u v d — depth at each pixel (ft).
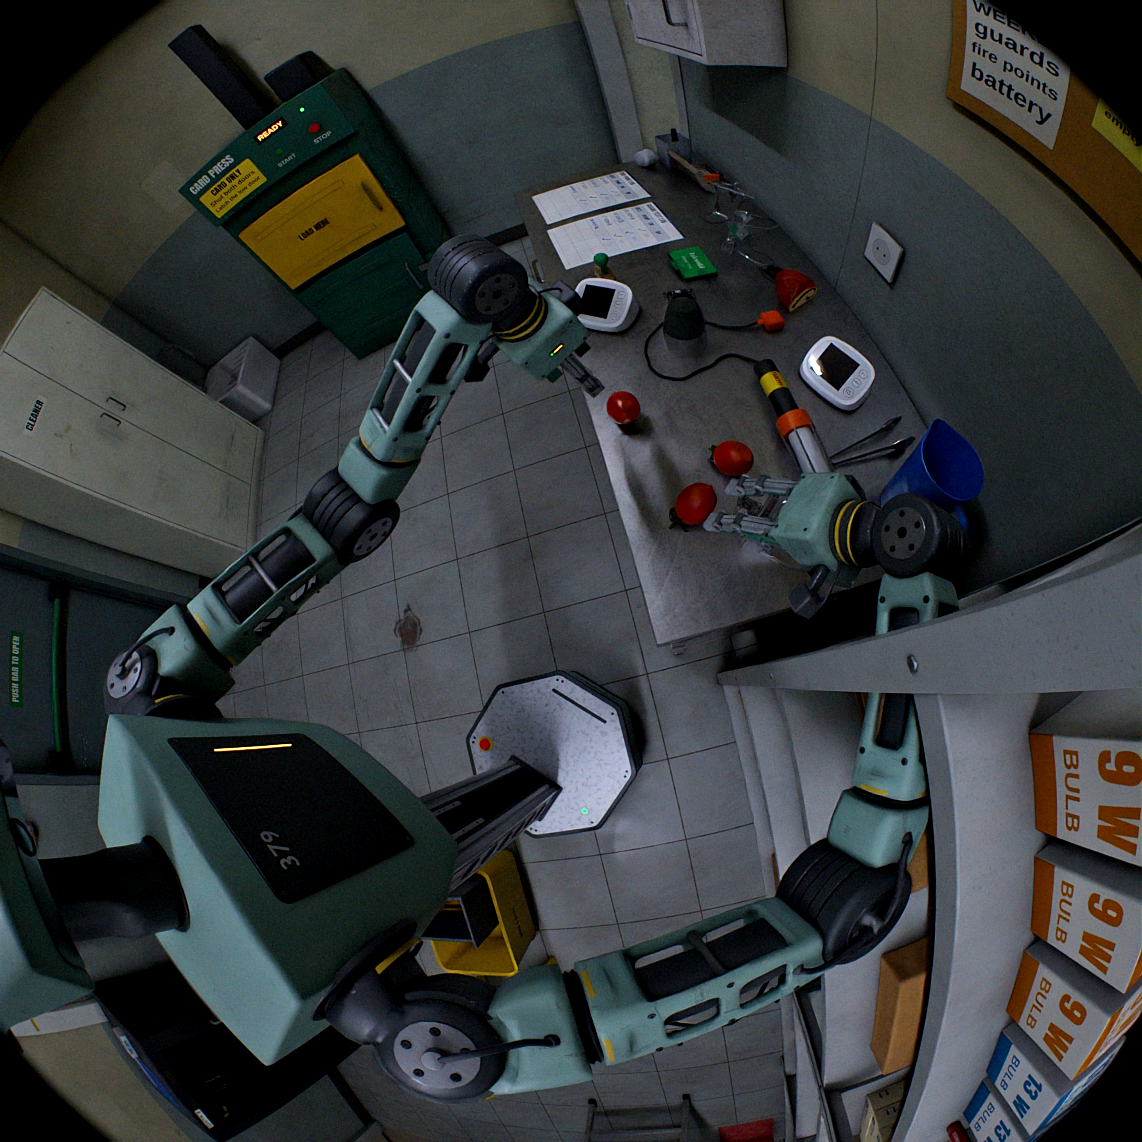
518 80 3.634
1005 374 1.223
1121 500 0.748
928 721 0.601
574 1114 3.517
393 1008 0.608
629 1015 0.651
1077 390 0.822
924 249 1.321
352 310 5.884
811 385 2.207
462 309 1.056
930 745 0.598
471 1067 0.536
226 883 0.589
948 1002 0.383
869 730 0.965
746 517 1.503
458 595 5.619
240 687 6.308
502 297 1.090
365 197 4.021
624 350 2.566
